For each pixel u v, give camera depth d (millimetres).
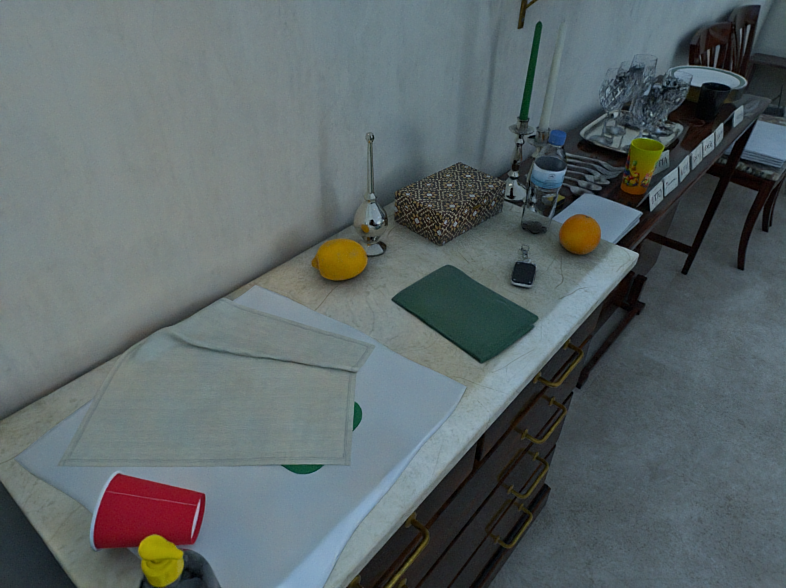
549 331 900
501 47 1317
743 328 2281
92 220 733
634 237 1312
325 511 648
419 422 750
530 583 1470
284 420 743
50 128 649
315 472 688
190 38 731
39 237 691
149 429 730
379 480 681
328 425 738
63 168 679
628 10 1806
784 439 1854
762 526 1613
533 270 1008
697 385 2030
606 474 1731
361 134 1066
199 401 768
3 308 695
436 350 860
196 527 628
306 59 890
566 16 1500
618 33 1823
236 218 917
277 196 967
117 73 680
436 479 693
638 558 1530
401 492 670
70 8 615
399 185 1235
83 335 794
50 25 607
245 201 917
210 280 931
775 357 2154
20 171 644
